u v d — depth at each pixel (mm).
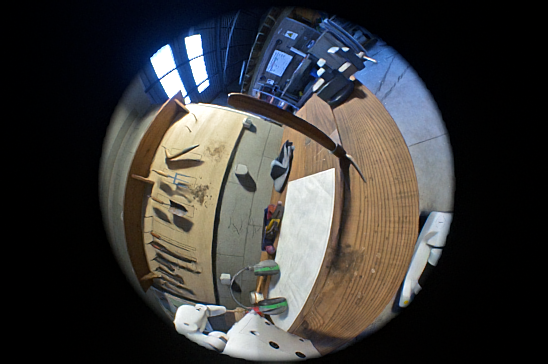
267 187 660
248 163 629
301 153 414
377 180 119
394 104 293
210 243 431
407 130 254
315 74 1388
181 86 1308
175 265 266
